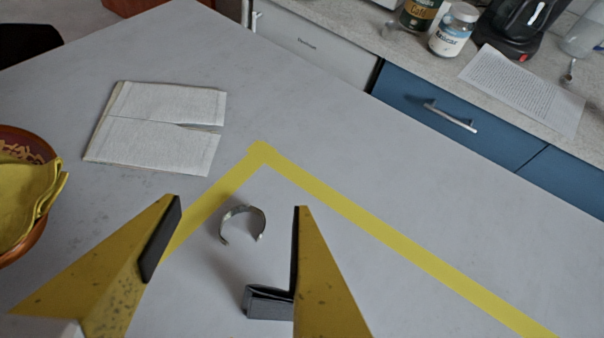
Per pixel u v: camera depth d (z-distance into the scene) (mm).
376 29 912
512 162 879
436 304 520
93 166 579
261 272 510
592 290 577
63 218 515
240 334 453
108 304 79
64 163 574
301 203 596
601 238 651
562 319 536
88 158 579
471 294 539
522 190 698
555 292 564
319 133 711
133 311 93
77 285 78
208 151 626
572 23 1025
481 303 532
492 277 563
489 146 889
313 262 92
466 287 545
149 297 465
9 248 383
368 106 790
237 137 669
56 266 471
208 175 603
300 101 765
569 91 865
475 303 530
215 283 490
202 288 483
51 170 445
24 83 672
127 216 532
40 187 449
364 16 947
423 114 946
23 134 491
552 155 807
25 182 454
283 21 1054
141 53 784
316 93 791
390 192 642
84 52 756
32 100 648
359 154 691
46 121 623
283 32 1082
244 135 675
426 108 929
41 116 628
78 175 564
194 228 537
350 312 78
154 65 765
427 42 911
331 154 679
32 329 64
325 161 665
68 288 77
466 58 889
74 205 530
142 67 755
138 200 552
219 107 702
